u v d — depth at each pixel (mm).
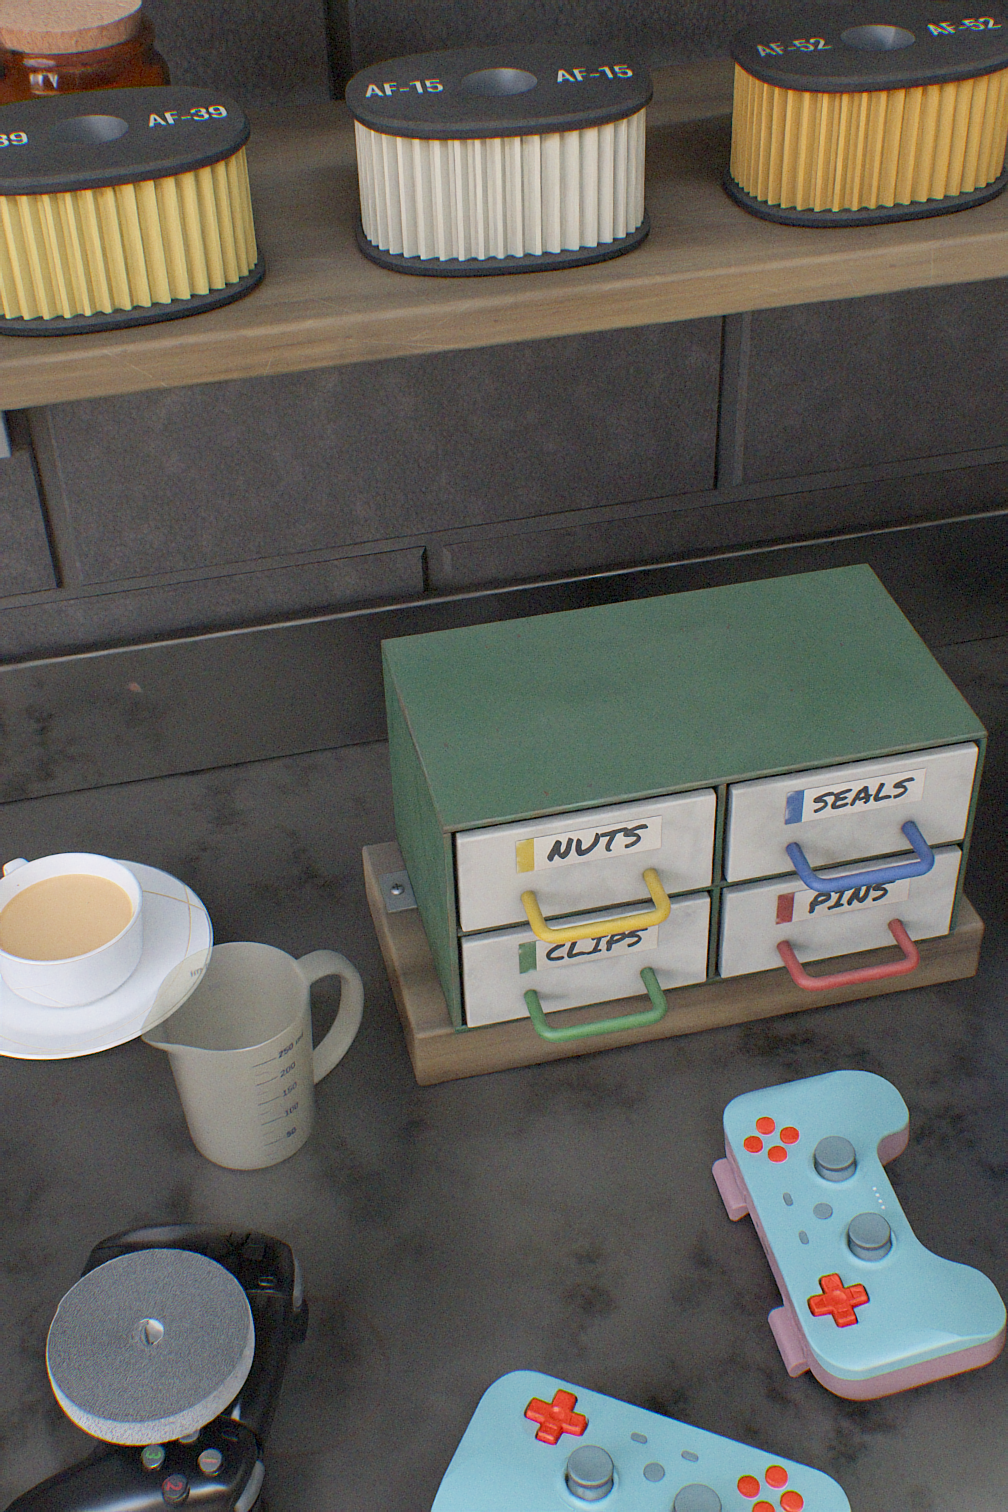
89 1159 951
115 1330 779
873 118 812
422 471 1122
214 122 770
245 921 1082
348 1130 962
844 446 1183
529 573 1184
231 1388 765
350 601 1165
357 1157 948
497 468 1133
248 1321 781
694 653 974
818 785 907
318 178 892
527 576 1170
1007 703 1223
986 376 1177
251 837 1138
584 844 894
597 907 927
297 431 1086
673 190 872
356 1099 978
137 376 772
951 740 916
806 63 808
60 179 731
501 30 975
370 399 1085
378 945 1065
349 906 1090
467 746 918
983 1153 942
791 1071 986
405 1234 912
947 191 843
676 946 951
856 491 1206
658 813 893
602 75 803
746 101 831
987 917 1071
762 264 810
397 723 977
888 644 976
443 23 966
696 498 1186
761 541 1194
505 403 1108
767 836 920
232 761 1189
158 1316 784
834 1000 1018
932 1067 986
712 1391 842
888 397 1169
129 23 812
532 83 808
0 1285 894
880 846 943
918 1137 950
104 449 1064
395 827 1142
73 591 1120
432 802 894
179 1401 753
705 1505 750
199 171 755
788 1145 905
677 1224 913
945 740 915
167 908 1076
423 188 785
